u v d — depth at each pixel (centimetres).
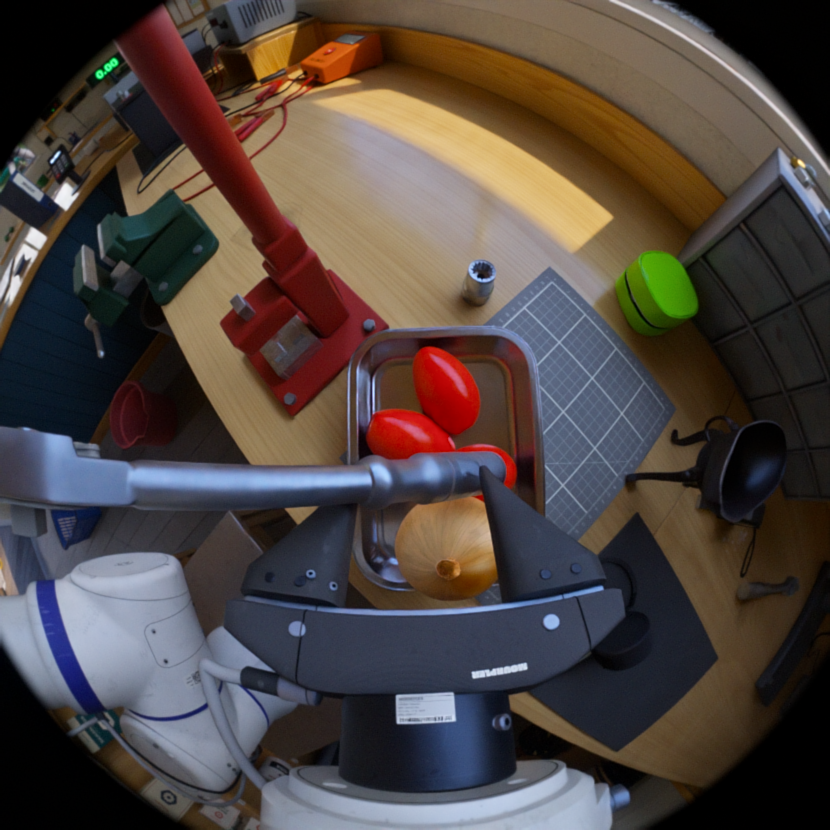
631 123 25.8
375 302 31.6
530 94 33.7
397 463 14.4
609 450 28.3
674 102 18.0
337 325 29.8
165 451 122.0
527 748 84.0
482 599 26.7
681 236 32.4
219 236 34.4
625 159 32.4
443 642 7.8
